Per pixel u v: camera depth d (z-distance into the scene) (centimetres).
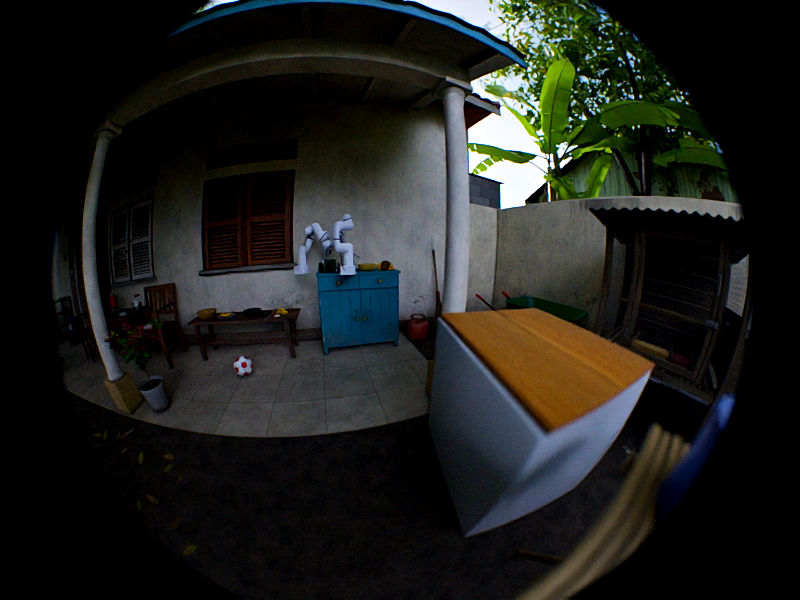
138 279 134.2
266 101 151.9
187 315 175.7
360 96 181.5
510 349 61.5
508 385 44.6
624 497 8.0
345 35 63.9
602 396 31.5
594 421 31.5
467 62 89.3
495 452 42.1
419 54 77.1
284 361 185.0
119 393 46.1
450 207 113.7
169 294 150.1
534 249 235.1
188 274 168.9
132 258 124.6
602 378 37.8
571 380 40.6
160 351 146.6
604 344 55.7
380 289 211.3
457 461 65.8
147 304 130.9
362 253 239.1
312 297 230.1
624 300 108.7
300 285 222.7
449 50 78.1
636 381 32.9
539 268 230.7
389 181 230.2
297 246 212.7
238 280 195.7
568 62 102.2
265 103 152.5
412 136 224.6
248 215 185.5
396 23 53.4
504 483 34.6
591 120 146.6
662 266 82.1
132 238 119.7
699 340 44.6
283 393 137.8
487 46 57.6
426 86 97.2
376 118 204.5
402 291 265.7
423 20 49.0
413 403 139.1
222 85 84.3
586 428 31.4
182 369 131.6
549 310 206.1
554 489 42.3
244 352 190.7
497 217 292.1
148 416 61.8
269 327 218.7
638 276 72.3
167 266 154.1
